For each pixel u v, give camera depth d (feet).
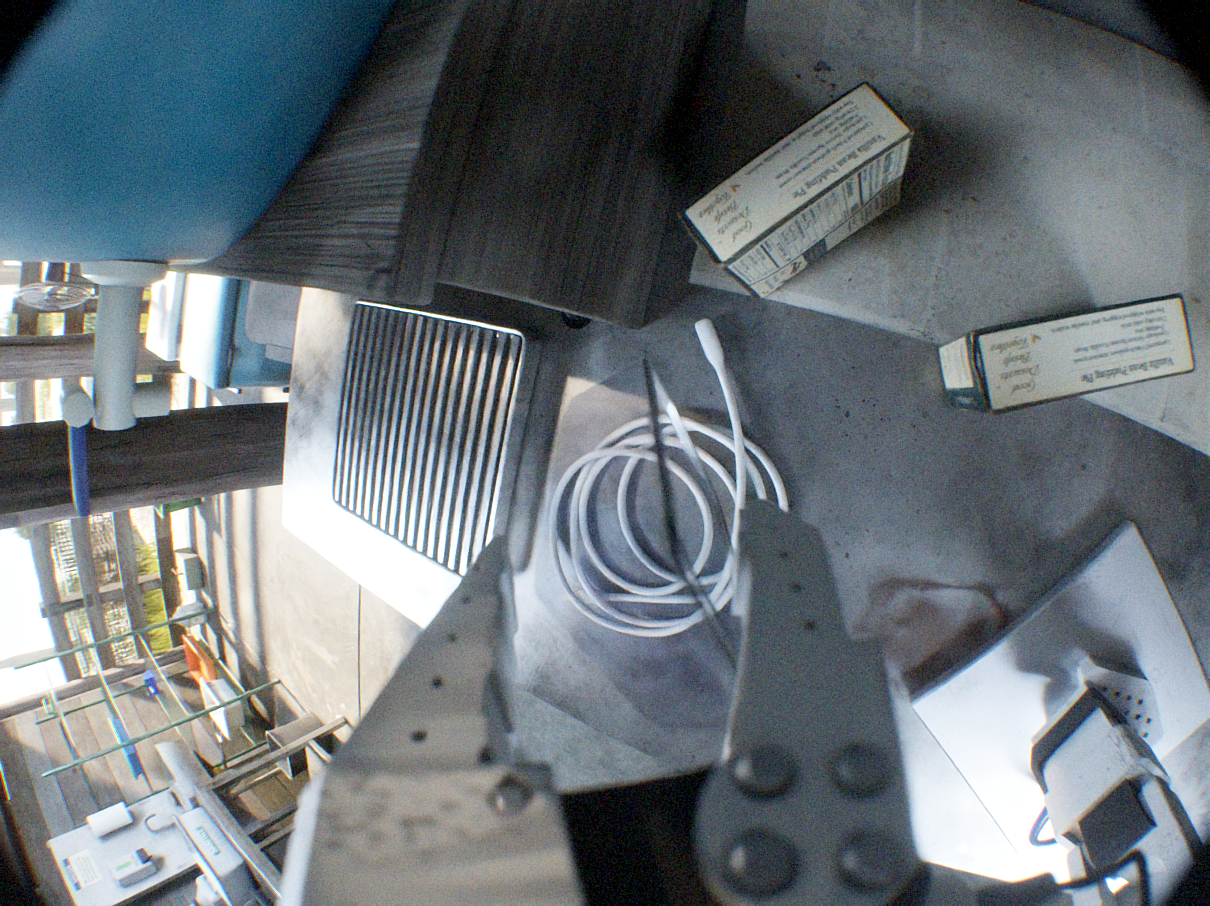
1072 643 0.676
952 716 0.799
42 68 0.188
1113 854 0.307
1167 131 0.462
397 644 6.147
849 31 0.754
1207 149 0.414
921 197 0.767
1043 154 0.629
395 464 1.431
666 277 1.026
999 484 0.772
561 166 0.662
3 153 0.217
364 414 1.413
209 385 4.733
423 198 0.484
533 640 1.294
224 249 0.625
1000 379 0.537
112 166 0.340
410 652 0.248
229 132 0.416
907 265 0.803
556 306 0.778
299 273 0.568
